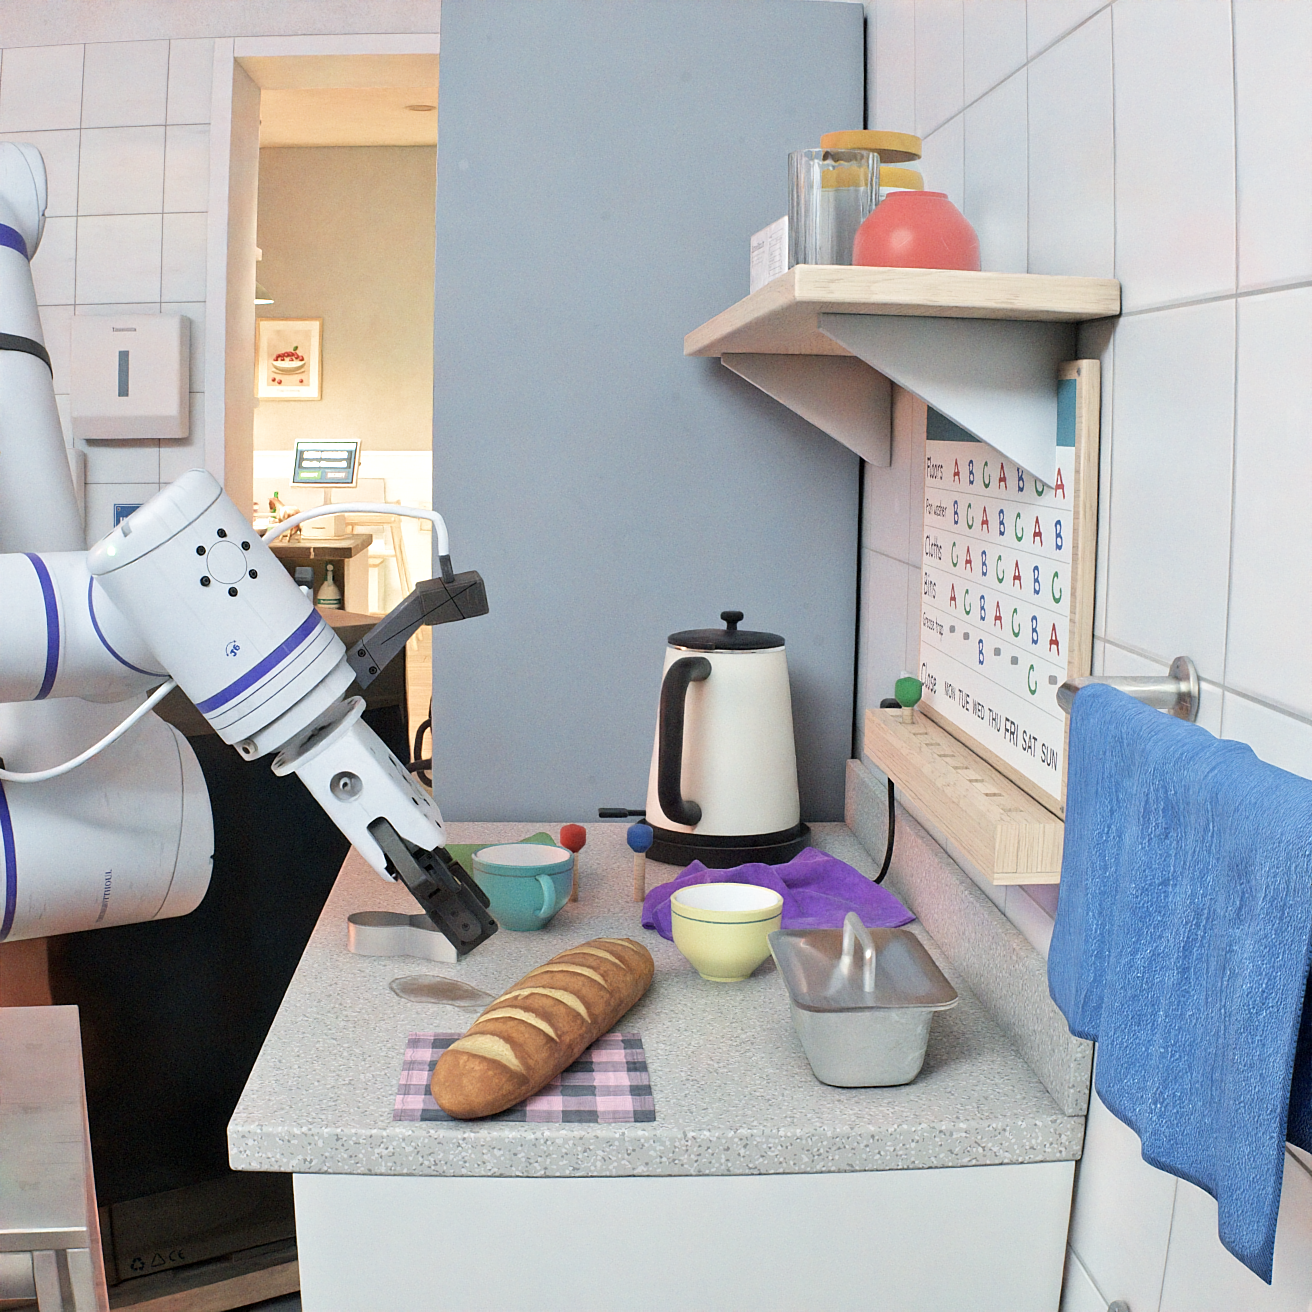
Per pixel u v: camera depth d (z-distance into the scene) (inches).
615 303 72.77
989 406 43.84
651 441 73.57
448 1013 49.52
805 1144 41.37
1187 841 27.79
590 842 70.90
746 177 72.41
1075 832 33.19
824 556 74.60
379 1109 42.05
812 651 75.07
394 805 42.94
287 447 450.60
